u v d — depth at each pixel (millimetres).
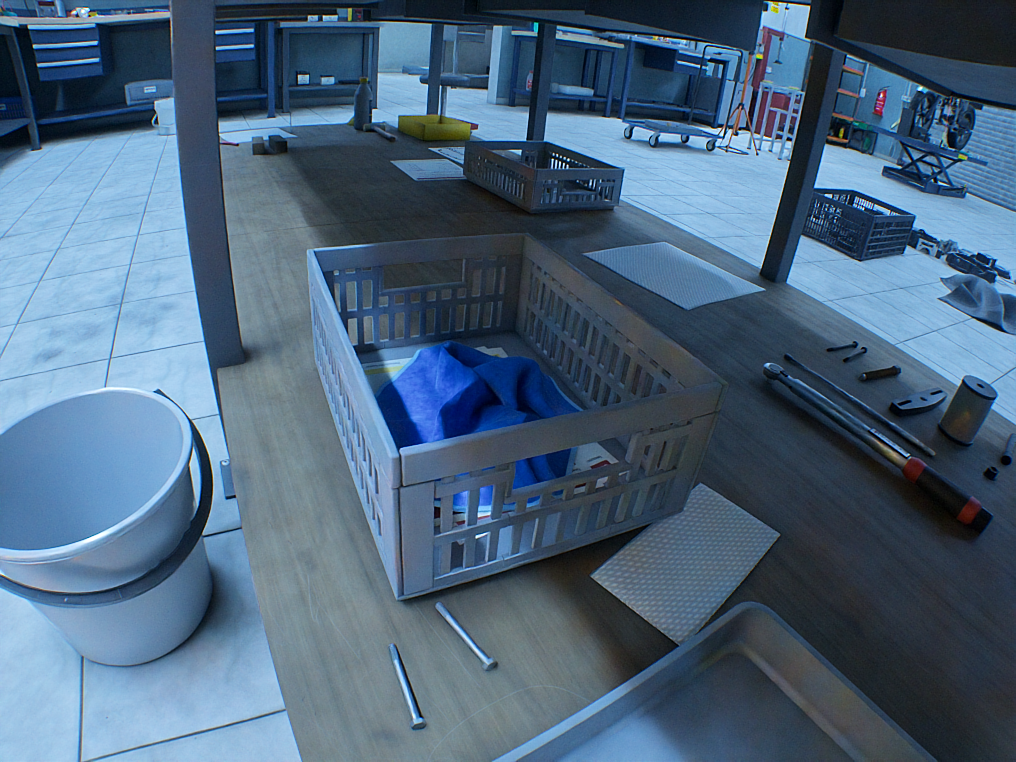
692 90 6722
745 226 2488
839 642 451
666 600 487
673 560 528
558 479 460
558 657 434
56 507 618
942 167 5367
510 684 411
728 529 568
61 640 571
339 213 1342
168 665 581
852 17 574
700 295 1105
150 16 3271
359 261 697
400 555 423
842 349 973
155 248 1665
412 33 9464
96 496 668
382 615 453
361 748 353
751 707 395
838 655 439
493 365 668
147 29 3766
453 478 404
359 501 561
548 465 556
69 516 638
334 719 369
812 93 1022
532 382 680
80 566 447
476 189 1633
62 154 3069
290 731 544
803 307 1124
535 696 403
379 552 489
